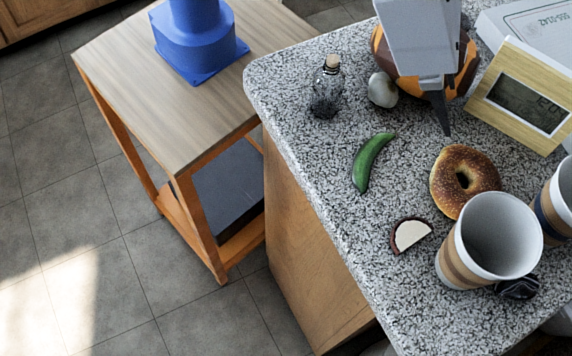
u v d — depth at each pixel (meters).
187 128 0.725
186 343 1.312
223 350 1.305
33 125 1.658
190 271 1.415
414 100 0.610
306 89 0.615
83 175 1.563
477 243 0.501
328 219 0.533
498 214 0.449
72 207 1.506
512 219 0.439
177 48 0.721
